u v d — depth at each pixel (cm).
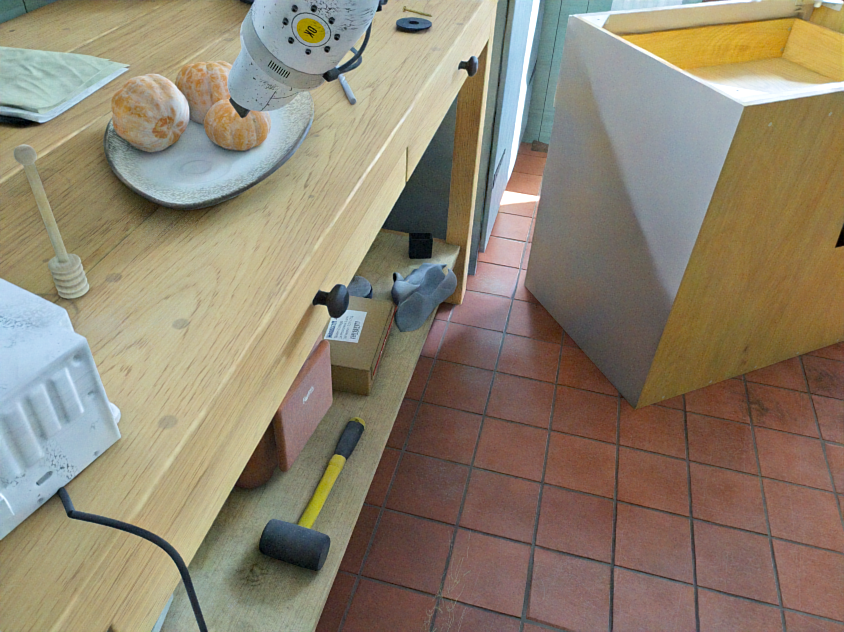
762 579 132.0
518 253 215.0
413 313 155.7
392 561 131.6
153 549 37.5
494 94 169.1
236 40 90.5
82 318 46.3
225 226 55.8
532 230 225.8
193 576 106.3
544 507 142.5
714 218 132.0
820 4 174.6
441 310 191.4
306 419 116.2
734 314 156.7
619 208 153.4
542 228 185.5
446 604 125.4
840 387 174.3
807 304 167.7
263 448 111.4
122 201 58.1
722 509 144.1
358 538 135.1
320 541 105.8
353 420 129.1
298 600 104.1
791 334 173.9
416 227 199.2
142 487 36.1
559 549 135.1
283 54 51.3
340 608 123.9
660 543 137.1
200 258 52.2
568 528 138.9
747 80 170.8
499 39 160.8
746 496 146.9
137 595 43.2
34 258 51.3
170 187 58.7
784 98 119.9
